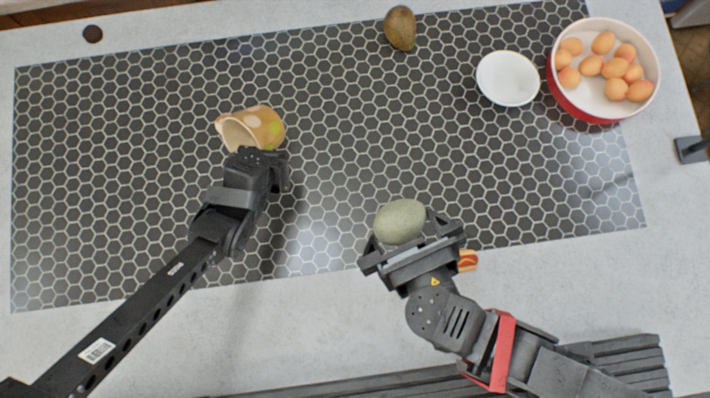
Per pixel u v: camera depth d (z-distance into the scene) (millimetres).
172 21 1041
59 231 941
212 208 712
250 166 680
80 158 973
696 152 966
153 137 982
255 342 900
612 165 969
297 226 943
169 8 1048
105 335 445
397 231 579
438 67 1014
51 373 392
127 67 1015
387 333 904
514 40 1028
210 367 891
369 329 905
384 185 960
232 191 682
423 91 1003
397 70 1013
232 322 908
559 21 1038
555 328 905
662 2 1814
